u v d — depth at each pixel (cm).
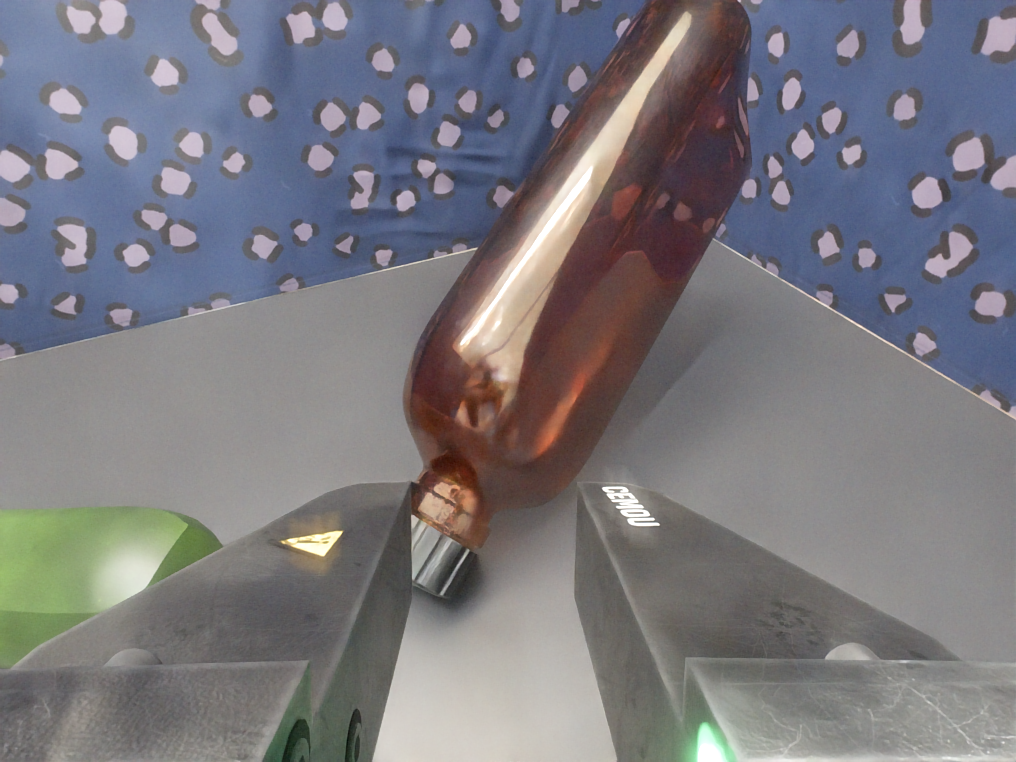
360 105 33.5
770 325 33.0
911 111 27.2
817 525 22.8
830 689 5.3
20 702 5.0
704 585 8.5
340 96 32.8
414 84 34.0
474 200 39.3
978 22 24.0
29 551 16.9
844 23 28.9
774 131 34.2
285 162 33.5
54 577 16.0
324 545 9.6
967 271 27.0
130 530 16.6
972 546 21.9
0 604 16.4
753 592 8.4
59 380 31.4
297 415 28.6
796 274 35.6
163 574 16.0
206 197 32.8
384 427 27.8
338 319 34.9
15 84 27.2
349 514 11.0
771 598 8.2
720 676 5.5
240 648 7.0
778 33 32.2
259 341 33.5
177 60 29.1
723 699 5.2
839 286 33.2
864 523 22.8
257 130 32.1
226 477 25.8
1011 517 22.8
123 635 7.2
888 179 29.1
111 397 30.2
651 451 26.1
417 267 39.4
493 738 17.5
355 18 31.2
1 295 31.4
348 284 38.0
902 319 30.4
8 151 28.4
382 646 9.5
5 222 29.8
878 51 27.8
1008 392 26.9
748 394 28.7
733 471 25.0
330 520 10.7
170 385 30.7
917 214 28.3
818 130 31.7
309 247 36.6
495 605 20.8
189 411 29.1
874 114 28.8
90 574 15.7
